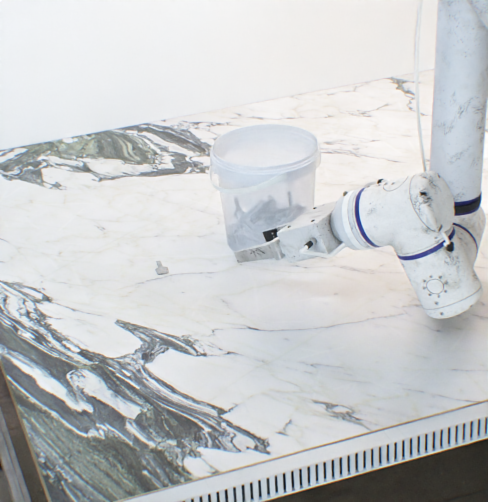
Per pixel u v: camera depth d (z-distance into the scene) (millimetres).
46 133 2832
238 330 2079
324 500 2971
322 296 2162
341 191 2526
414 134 2761
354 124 2830
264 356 2005
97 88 2827
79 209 2520
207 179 2613
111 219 2472
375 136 2763
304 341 2037
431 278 1935
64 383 1968
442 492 2973
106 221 2466
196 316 2126
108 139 2833
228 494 1734
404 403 1870
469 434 1844
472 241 2011
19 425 3309
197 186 2585
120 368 1997
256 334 2065
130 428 1853
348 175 2591
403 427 1823
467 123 1944
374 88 3021
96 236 2411
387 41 3033
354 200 1958
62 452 1811
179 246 2355
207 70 2902
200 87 2915
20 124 2801
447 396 1880
